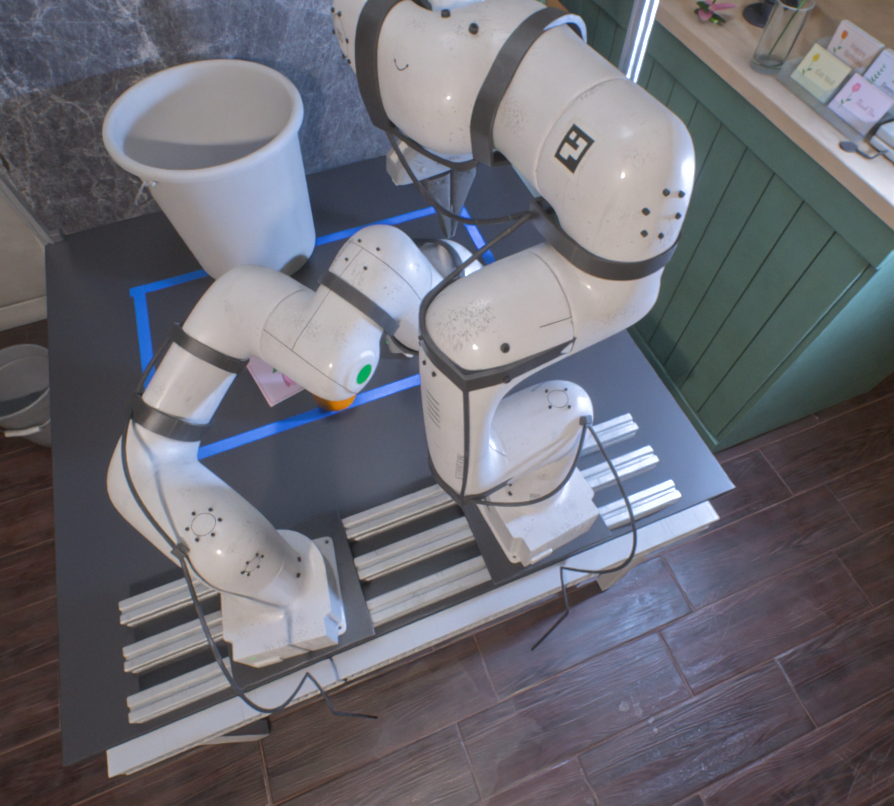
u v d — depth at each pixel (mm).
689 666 1366
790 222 1060
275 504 819
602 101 295
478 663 1371
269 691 698
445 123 346
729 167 1149
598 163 291
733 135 1113
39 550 1515
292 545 674
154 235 1101
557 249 349
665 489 798
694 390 1514
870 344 1264
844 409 1731
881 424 1704
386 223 1116
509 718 1311
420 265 488
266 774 1259
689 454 858
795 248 1062
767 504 1575
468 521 768
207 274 1048
